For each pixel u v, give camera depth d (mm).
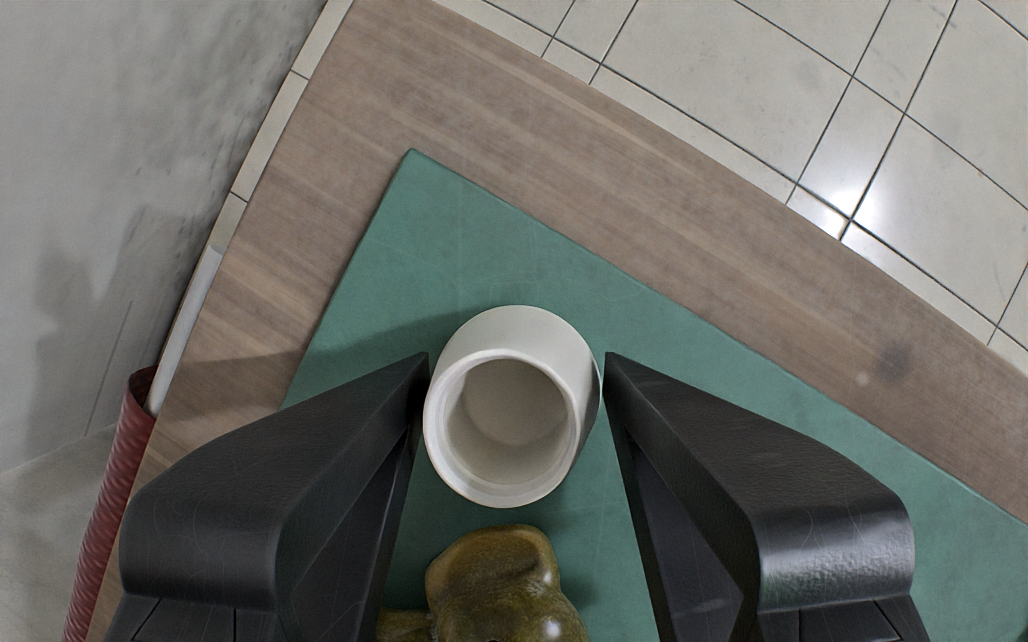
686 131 969
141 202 793
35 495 737
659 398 114
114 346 889
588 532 160
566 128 155
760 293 157
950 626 158
